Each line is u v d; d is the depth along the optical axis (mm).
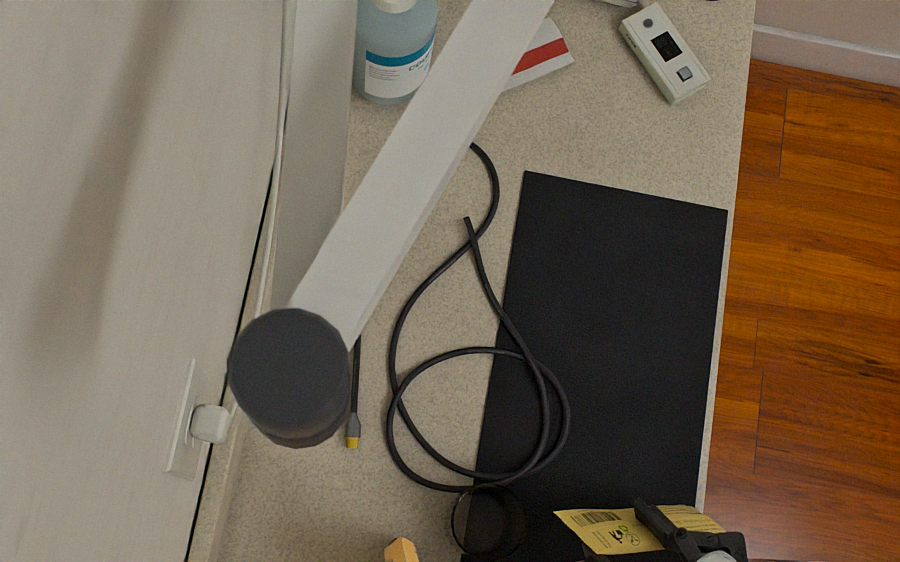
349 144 1105
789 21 2001
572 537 1021
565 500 1029
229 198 808
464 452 1036
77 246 451
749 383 1969
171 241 633
